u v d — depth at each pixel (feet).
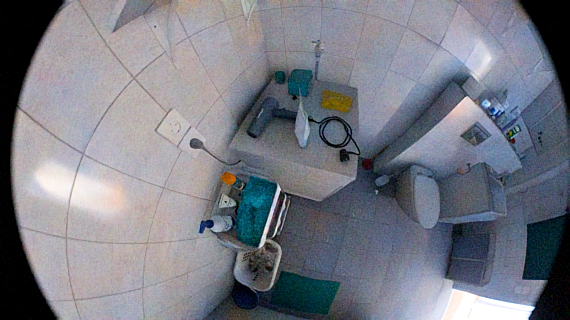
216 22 0.776
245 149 1.643
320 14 1.125
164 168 0.903
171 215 1.024
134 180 0.602
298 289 2.846
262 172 1.799
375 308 2.200
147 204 0.734
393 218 3.467
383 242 3.197
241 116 1.983
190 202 1.307
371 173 4.193
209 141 1.455
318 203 3.939
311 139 1.635
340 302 2.528
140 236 0.618
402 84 1.652
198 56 0.850
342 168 1.448
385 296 2.343
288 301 2.671
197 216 1.449
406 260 2.767
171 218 1.023
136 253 0.529
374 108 2.450
